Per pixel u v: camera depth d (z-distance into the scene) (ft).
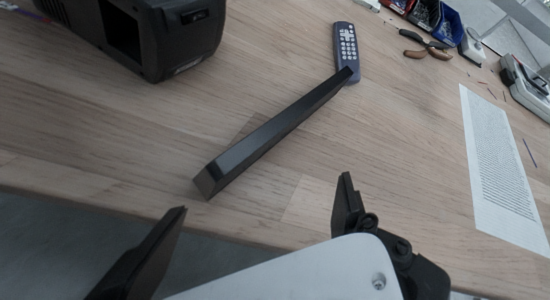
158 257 0.274
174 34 0.613
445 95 1.660
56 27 0.677
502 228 1.135
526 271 1.048
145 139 0.627
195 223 0.578
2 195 1.604
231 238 0.612
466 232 1.005
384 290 0.217
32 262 1.510
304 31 1.267
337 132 0.971
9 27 0.621
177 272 1.802
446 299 0.267
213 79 0.830
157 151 0.625
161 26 0.572
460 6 8.633
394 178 0.980
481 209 1.140
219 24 0.744
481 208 1.144
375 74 1.369
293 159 0.805
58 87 0.599
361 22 1.671
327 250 0.248
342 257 0.242
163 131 0.659
